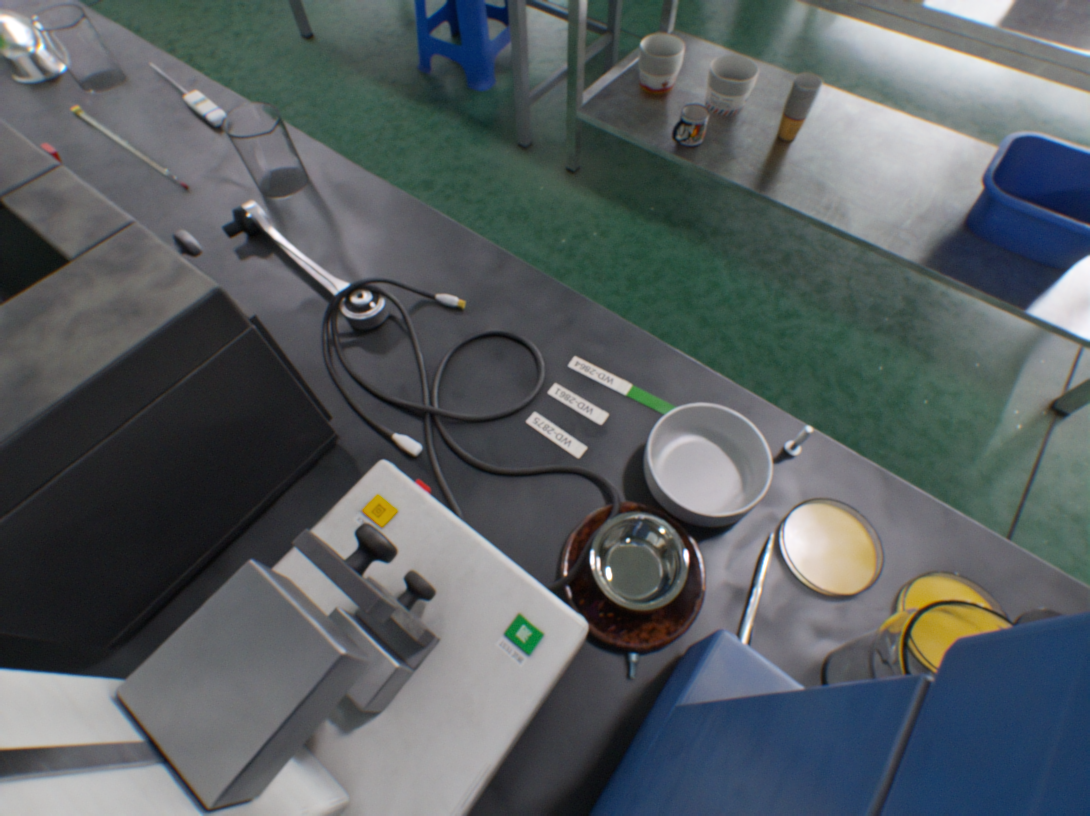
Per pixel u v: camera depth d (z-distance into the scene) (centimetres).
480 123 223.4
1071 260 145.0
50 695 21.9
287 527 54.0
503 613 41.3
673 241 189.9
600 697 46.4
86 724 22.1
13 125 85.8
